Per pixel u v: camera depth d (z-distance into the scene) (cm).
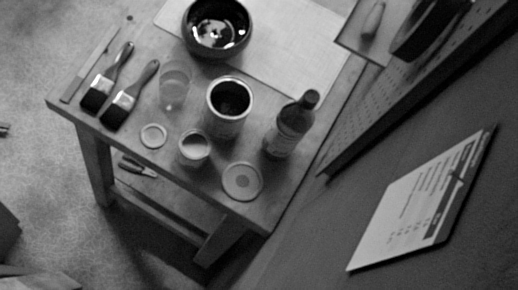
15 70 218.3
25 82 216.5
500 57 38.2
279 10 119.5
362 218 49.9
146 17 119.7
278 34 117.6
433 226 32.1
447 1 46.7
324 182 81.9
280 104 112.7
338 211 61.3
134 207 181.0
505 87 34.2
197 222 172.5
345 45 74.9
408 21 55.9
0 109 212.9
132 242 195.9
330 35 117.4
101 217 198.9
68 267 193.3
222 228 133.0
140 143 110.4
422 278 30.4
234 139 110.4
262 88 113.9
